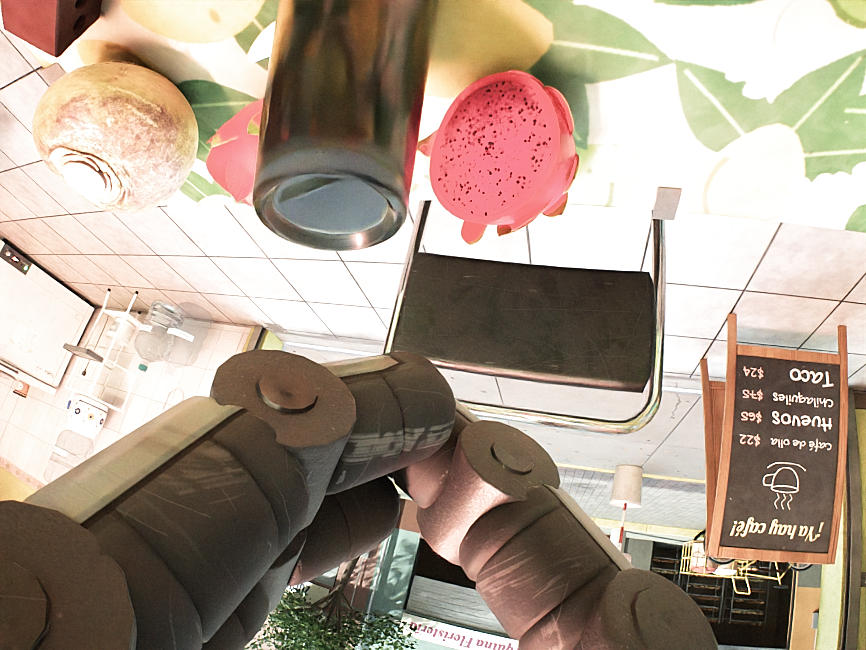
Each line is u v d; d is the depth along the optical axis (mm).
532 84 239
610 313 597
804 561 1315
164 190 329
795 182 266
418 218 749
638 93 252
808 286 1368
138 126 277
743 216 310
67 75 258
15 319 2881
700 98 240
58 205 2136
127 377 3177
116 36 284
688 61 222
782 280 1388
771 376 1535
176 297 2925
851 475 1691
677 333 1877
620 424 564
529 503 65
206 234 2076
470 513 68
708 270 1467
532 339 616
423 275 680
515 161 249
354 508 70
